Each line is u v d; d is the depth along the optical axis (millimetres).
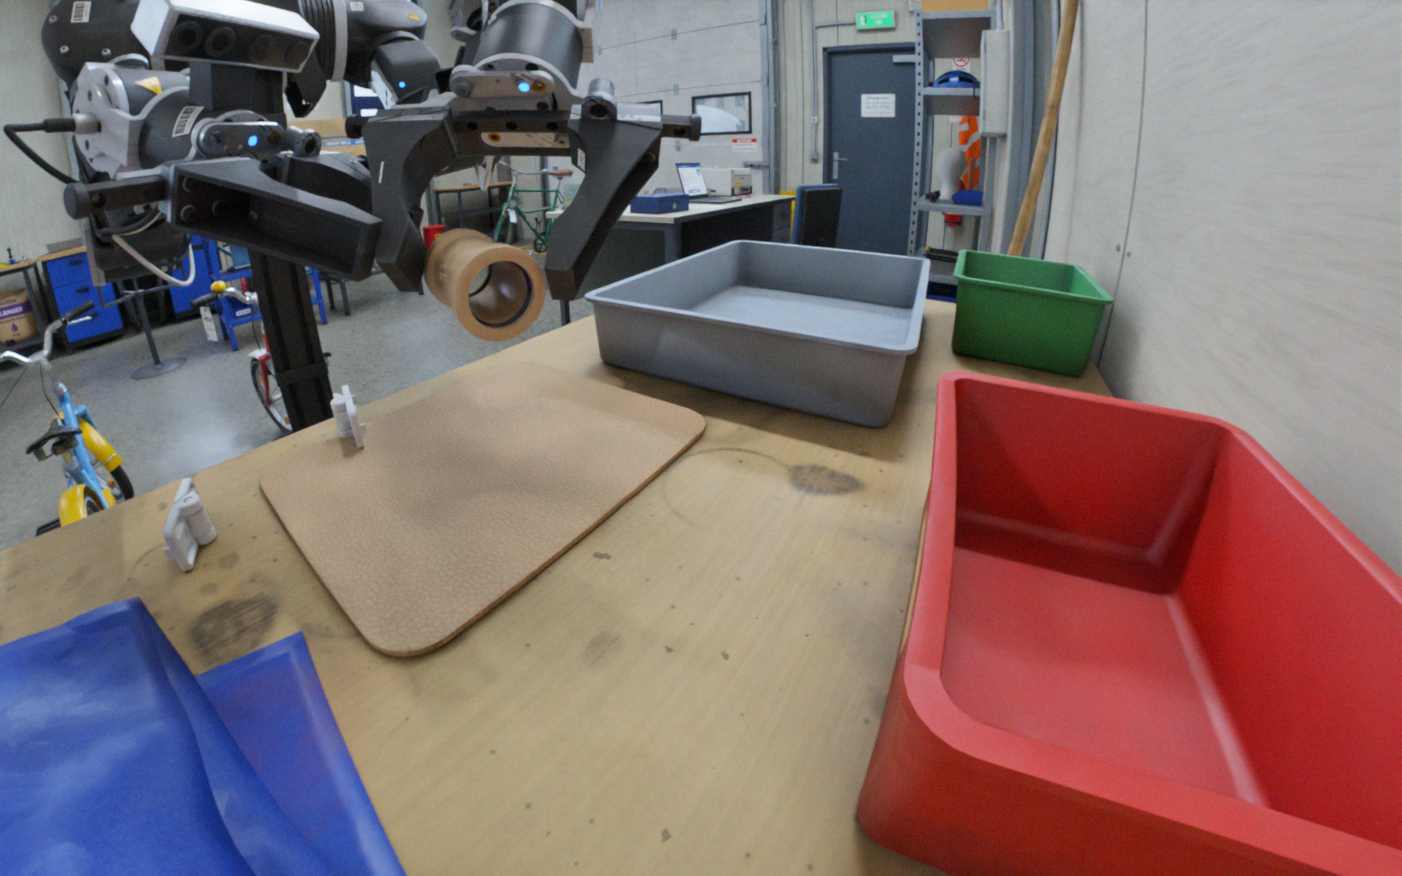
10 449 1579
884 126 3783
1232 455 129
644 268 3325
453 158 230
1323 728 57
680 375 425
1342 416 97
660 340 426
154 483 1472
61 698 114
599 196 189
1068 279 476
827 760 126
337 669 166
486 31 228
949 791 74
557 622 197
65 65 282
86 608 169
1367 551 64
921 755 78
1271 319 146
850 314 585
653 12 4725
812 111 4090
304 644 176
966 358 437
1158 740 92
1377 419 82
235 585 204
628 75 5155
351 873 93
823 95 4003
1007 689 131
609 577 223
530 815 117
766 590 206
